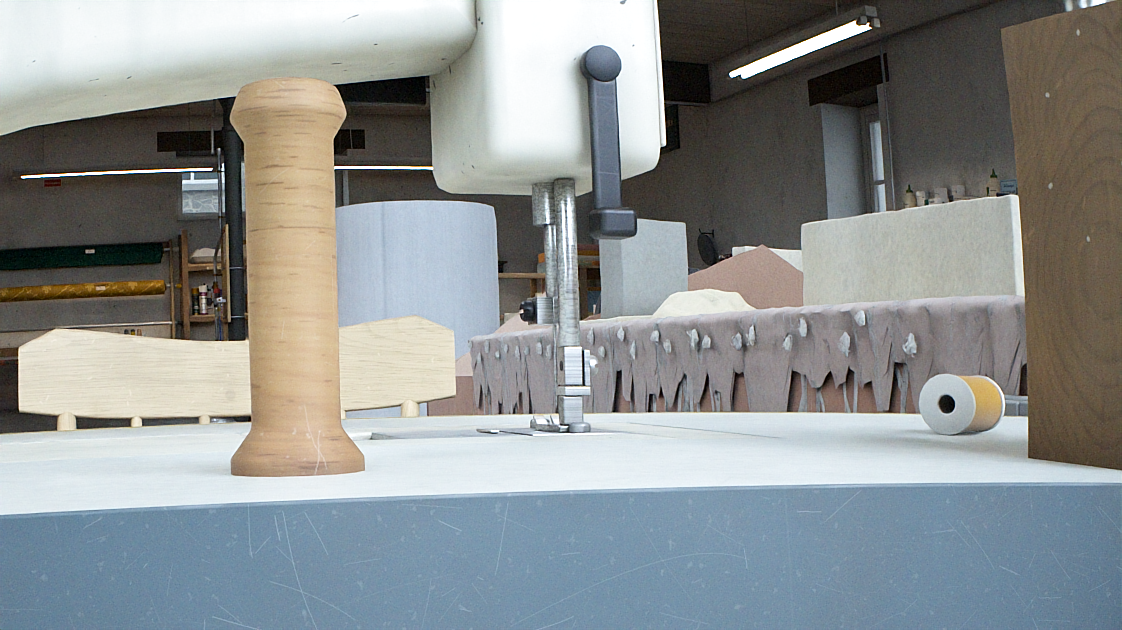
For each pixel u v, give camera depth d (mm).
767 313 1706
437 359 1500
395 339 1510
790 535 325
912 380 1391
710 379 1906
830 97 7758
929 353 1351
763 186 8810
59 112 573
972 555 335
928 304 1337
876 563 330
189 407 1538
